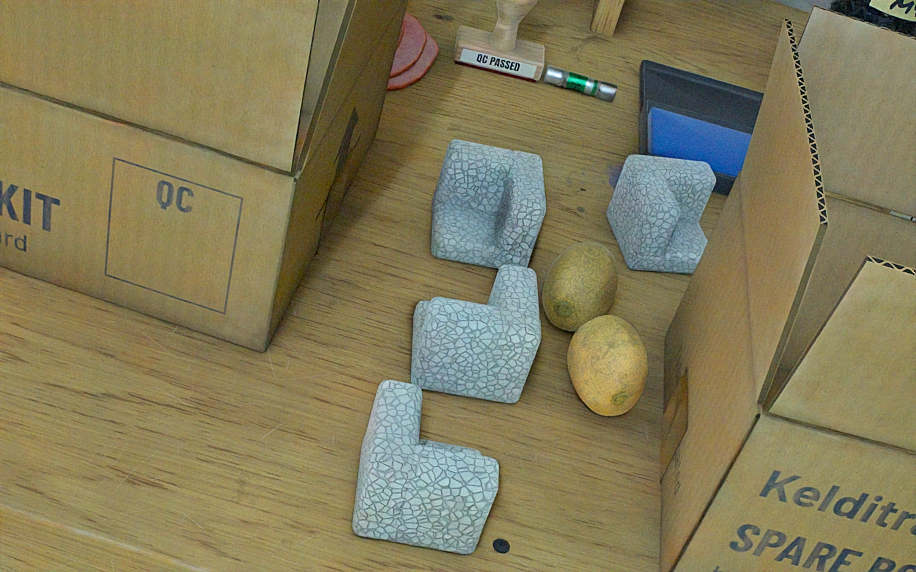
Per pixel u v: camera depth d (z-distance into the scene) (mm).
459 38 910
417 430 562
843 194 651
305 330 667
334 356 657
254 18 520
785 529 547
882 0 961
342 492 589
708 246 677
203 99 555
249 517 565
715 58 1024
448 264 737
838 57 611
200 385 619
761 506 540
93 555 545
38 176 605
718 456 546
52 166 599
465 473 547
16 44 558
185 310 637
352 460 605
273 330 647
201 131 569
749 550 558
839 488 527
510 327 628
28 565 595
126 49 546
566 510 612
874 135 631
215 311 633
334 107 602
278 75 537
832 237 668
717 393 577
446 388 649
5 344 609
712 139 890
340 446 610
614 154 872
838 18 601
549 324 716
